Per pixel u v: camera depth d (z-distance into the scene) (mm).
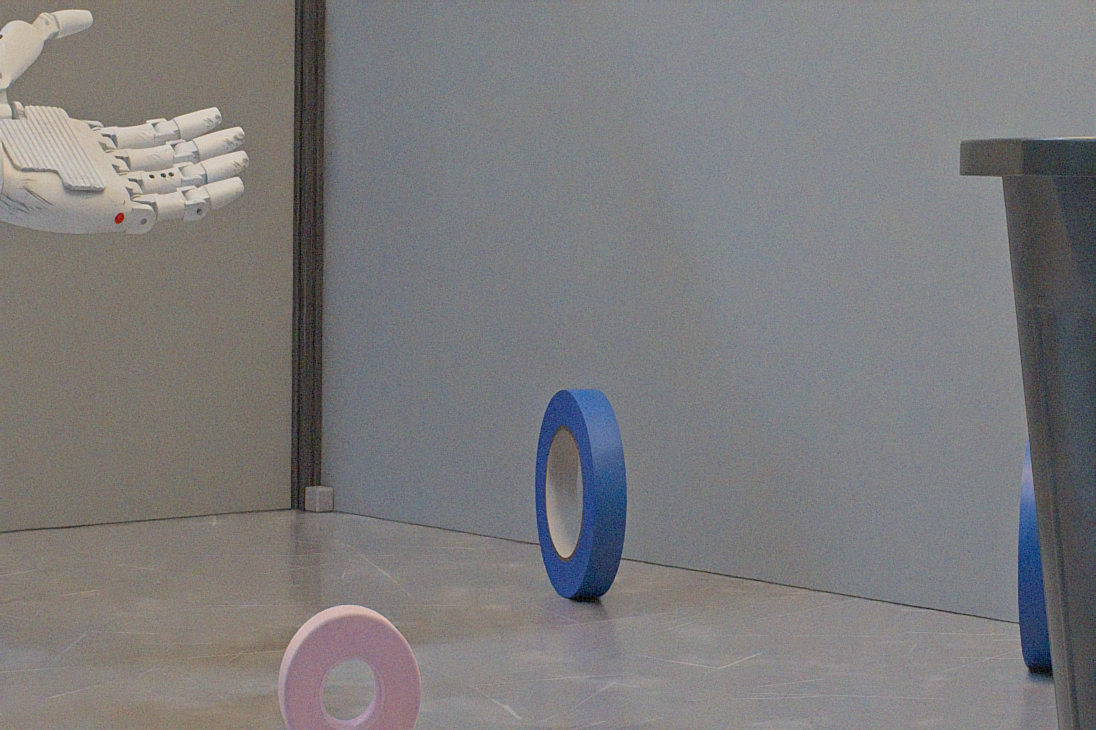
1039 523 1106
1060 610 1079
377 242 2448
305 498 2495
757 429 2101
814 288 2057
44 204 1654
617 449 1960
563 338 2265
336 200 2492
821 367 2052
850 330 2030
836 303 2041
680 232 2163
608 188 2224
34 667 1690
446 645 1792
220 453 2460
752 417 2105
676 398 2167
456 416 2367
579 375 2251
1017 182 1070
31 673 1670
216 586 2033
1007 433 1922
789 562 2077
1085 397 1037
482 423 2342
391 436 2434
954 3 1956
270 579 2072
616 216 2217
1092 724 1059
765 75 2094
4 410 2315
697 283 2149
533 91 2292
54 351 2346
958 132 1954
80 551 2209
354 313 2473
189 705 1577
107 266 2379
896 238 1997
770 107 2090
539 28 2286
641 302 2196
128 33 2389
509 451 2316
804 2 2064
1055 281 1042
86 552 2203
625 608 1958
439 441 2384
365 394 2461
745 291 2110
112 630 1831
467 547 2267
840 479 2038
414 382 2410
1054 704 1620
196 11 2434
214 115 1777
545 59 2280
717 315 2133
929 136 1974
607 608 1957
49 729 1504
